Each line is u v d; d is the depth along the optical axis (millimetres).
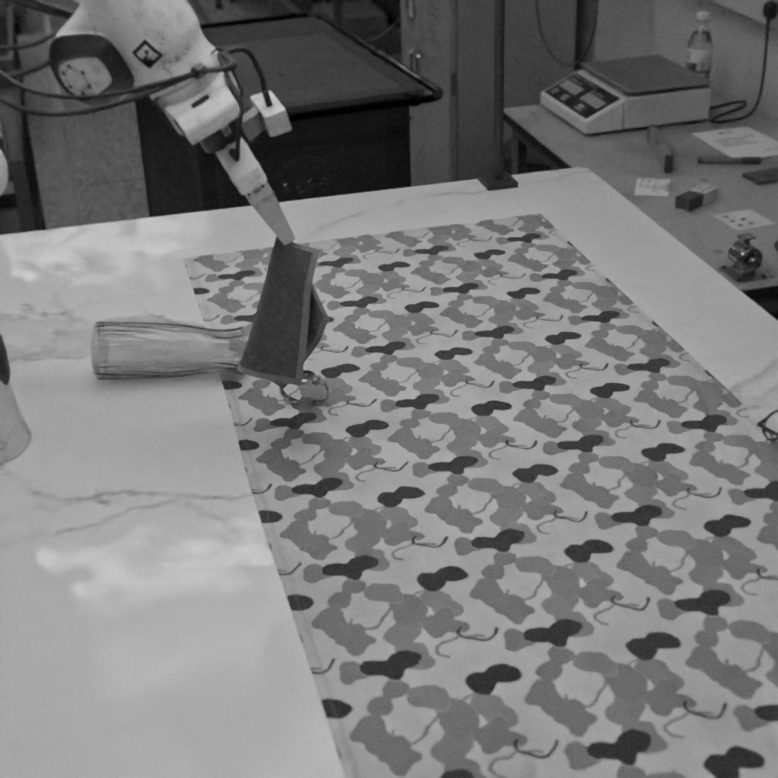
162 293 2030
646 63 3254
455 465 1555
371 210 2326
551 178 2448
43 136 5814
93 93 1386
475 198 2365
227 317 1943
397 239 2198
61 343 1883
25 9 7510
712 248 2452
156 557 1409
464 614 1305
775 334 1842
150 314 1962
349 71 3353
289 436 1627
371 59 3454
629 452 1570
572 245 2152
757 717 1164
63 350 1862
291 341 1540
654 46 3871
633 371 1754
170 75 1352
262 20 3927
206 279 2071
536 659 1242
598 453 1570
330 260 2125
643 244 2149
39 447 1623
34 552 1423
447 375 1758
